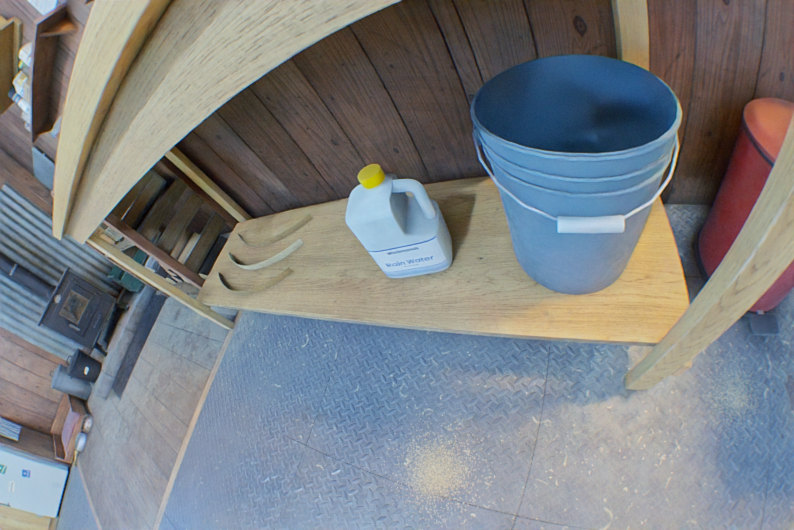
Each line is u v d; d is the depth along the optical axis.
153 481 1.104
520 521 0.444
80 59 0.131
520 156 0.289
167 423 1.255
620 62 0.241
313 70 0.654
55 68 0.735
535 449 0.508
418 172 0.866
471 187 0.716
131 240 1.075
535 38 0.394
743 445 0.205
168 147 0.254
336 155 0.916
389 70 0.597
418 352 0.791
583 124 0.383
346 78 0.652
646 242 0.393
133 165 0.300
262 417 0.967
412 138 0.760
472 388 0.661
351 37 0.544
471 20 0.421
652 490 0.311
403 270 0.664
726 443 0.238
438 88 0.596
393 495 0.622
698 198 0.438
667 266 0.350
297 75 0.680
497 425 0.583
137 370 1.734
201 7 0.120
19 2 0.409
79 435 1.832
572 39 0.355
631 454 0.377
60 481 1.616
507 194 0.388
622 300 0.389
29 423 1.818
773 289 0.200
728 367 0.294
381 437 0.721
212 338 1.382
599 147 0.390
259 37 0.135
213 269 1.293
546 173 0.276
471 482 0.547
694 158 0.374
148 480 1.126
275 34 0.132
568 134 0.420
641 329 0.348
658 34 0.235
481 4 0.382
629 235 0.298
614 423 0.431
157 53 0.154
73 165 0.280
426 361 0.765
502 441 0.558
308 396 0.913
